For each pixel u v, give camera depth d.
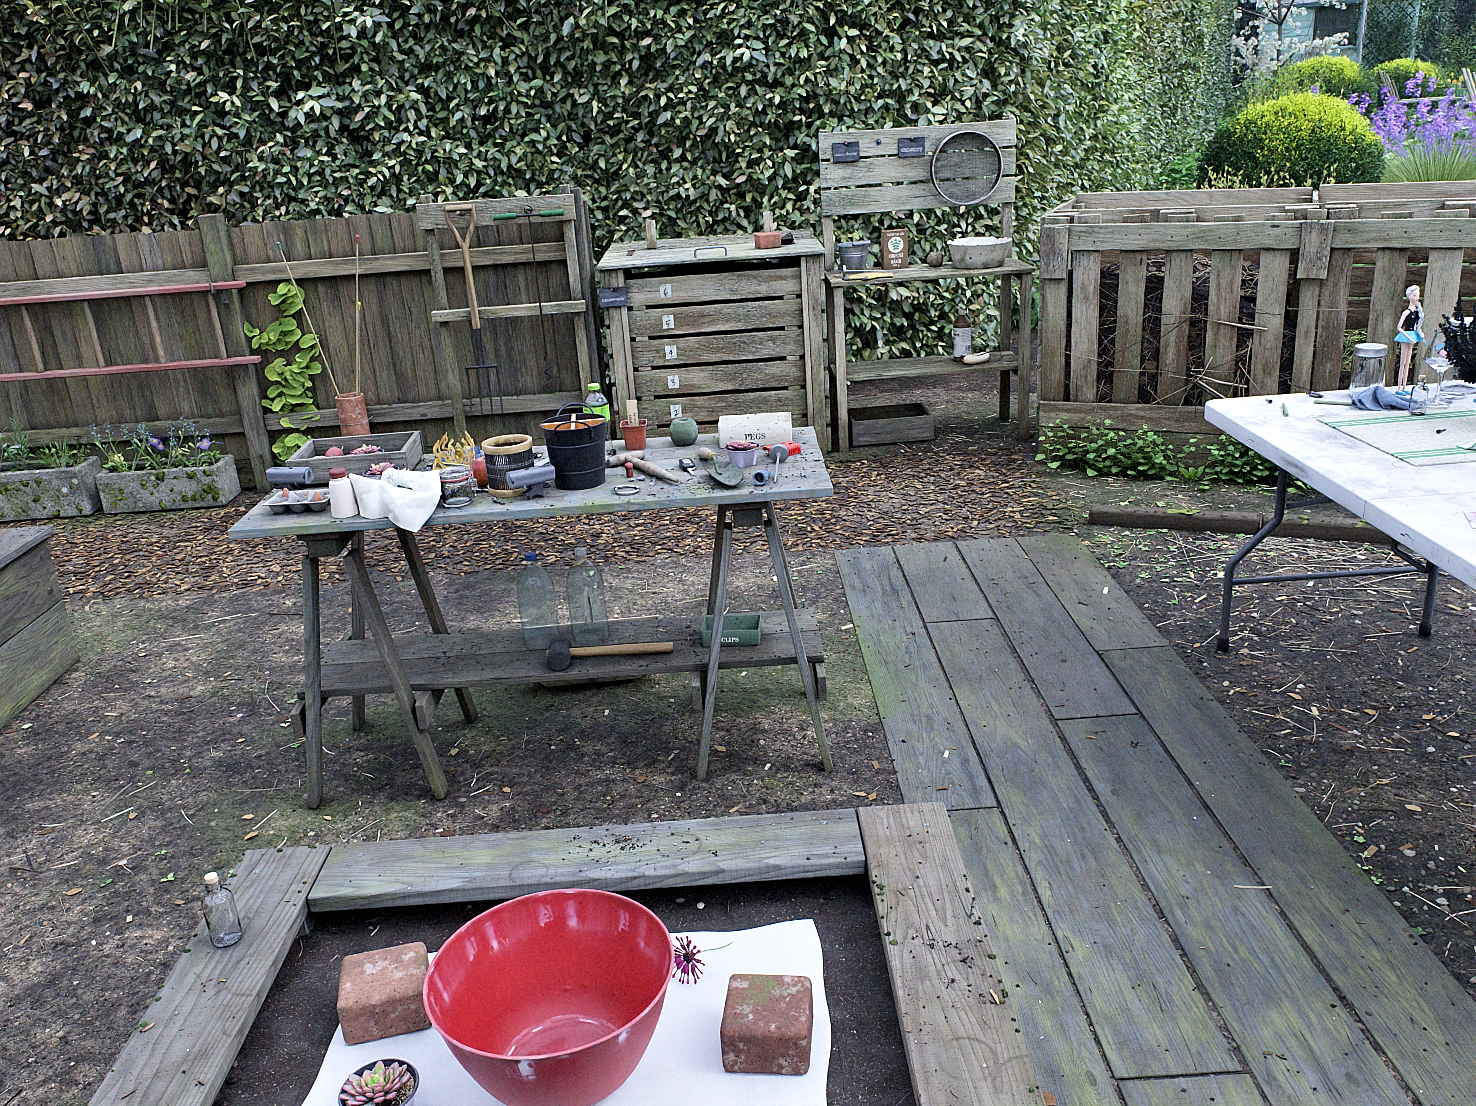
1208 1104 2.003
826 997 1.509
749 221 6.850
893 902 1.565
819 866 1.664
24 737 3.569
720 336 5.583
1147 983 2.278
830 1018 1.473
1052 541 4.497
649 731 3.334
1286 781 2.896
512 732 3.389
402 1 6.417
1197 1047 2.121
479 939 1.461
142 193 6.702
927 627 3.854
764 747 3.203
